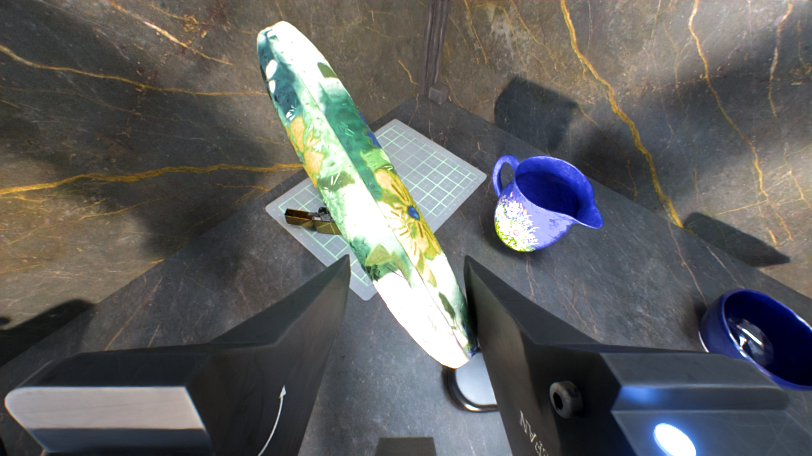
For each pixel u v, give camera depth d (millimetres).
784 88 324
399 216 108
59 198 274
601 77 429
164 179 336
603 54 410
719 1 316
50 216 276
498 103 563
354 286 390
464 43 532
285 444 77
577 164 536
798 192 369
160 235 371
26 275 288
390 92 566
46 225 278
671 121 407
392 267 104
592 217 334
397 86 572
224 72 320
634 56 390
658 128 422
